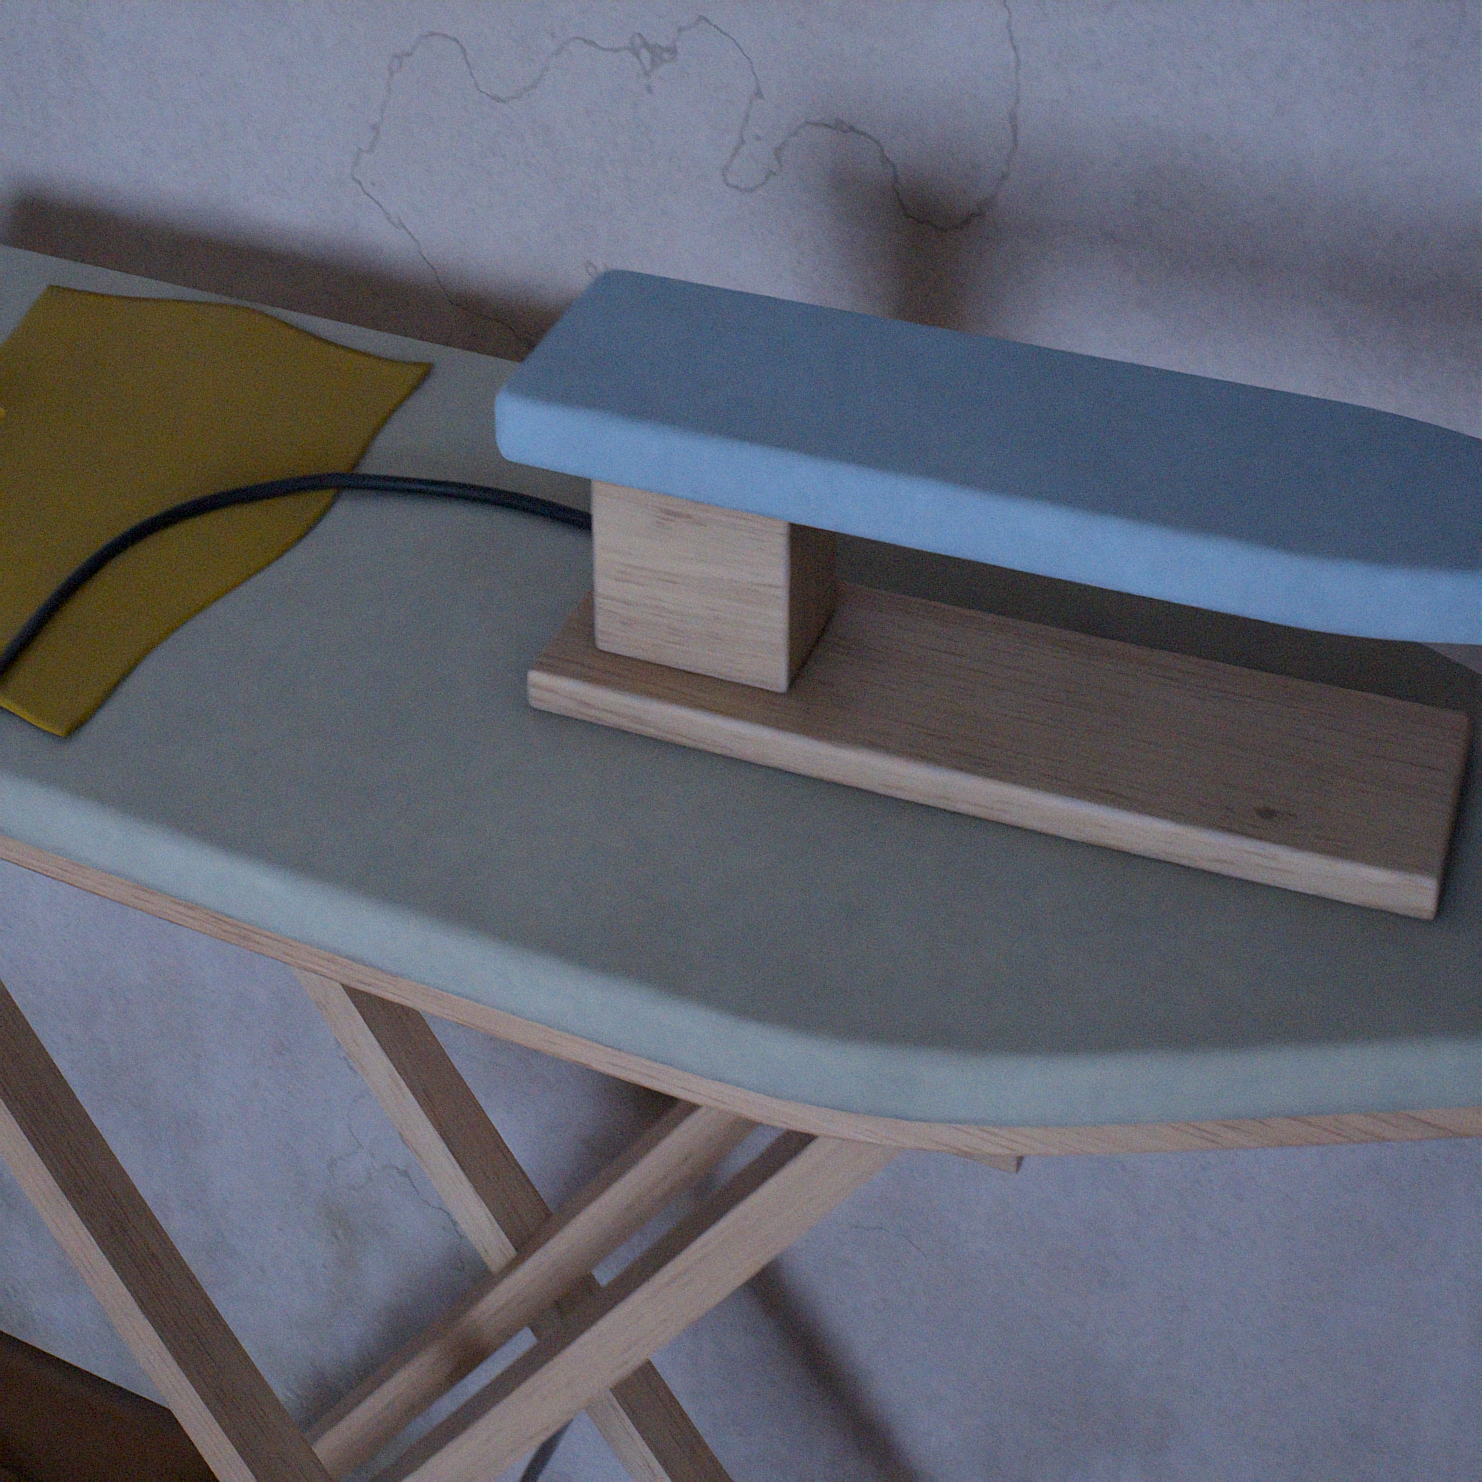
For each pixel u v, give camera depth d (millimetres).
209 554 1113
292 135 1397
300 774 982
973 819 948
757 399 964
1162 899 905
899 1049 848
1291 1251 1328
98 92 1447
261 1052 1617
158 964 1634
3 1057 1145
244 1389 1157
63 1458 1821
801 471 929
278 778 980
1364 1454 1345
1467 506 885
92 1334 1783
